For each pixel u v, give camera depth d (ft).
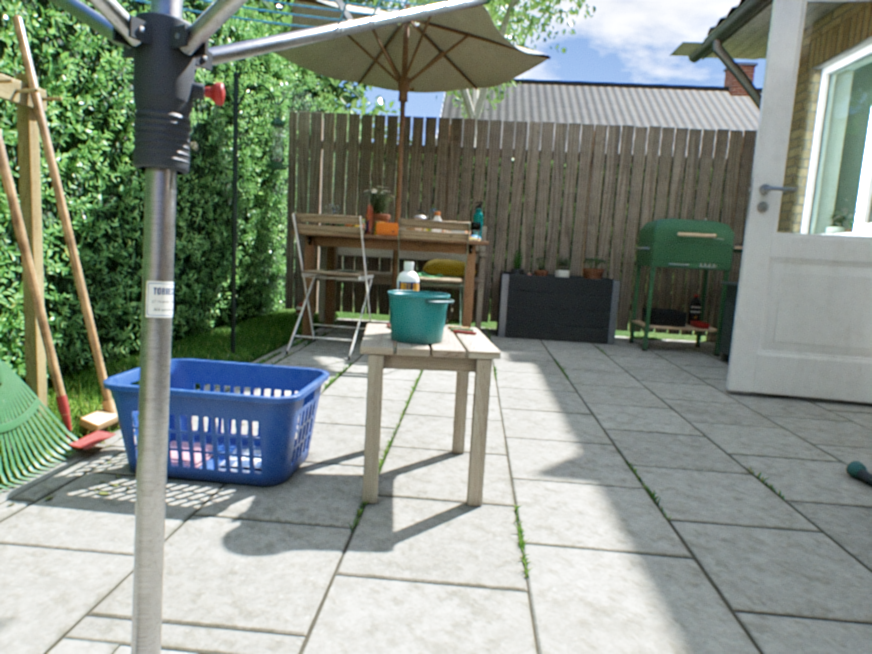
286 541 4.416
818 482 6.249
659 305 16.487
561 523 4.964
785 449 7.301
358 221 11.282
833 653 3.489
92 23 2.895
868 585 4.261
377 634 3.429
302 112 16.505
